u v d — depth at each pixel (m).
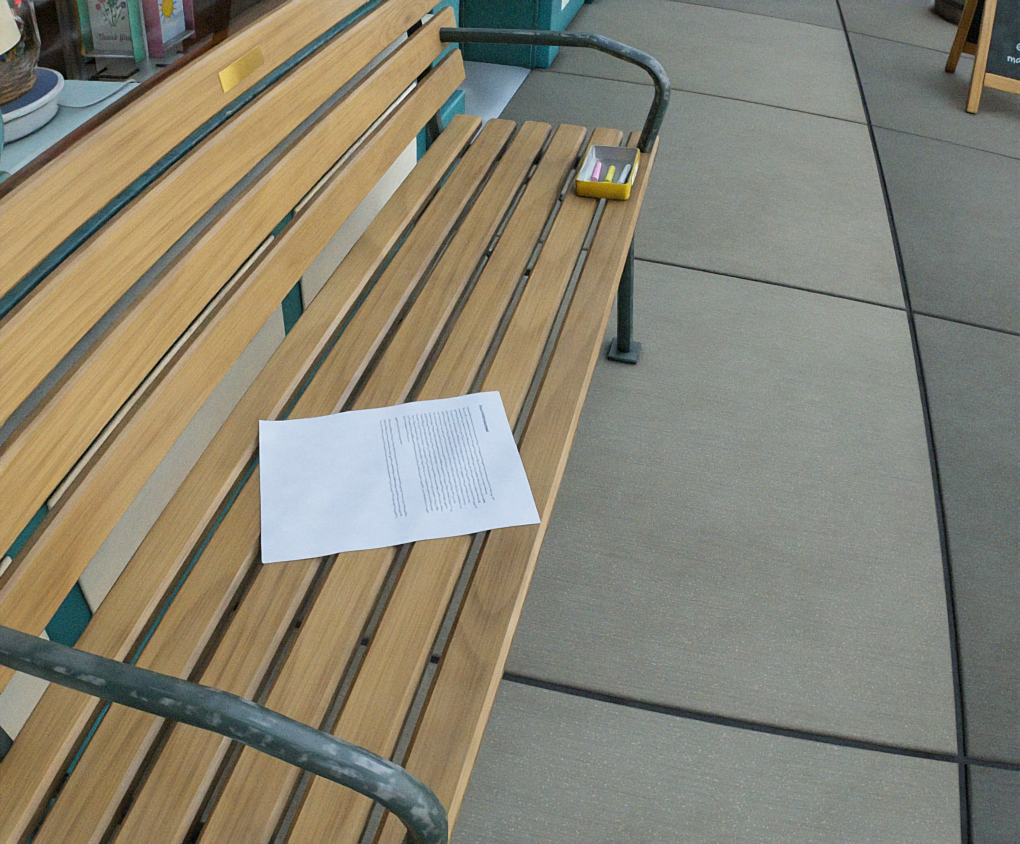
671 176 2.573
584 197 1.494
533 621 1.404
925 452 1.728
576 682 1.323
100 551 1.086
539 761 1.223
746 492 1.630
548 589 1.452
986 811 1.150
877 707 1.291
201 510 0.961
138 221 0.850
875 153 2.836
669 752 1.237
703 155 2.698
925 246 2.362
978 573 1.492
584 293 1.270
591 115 2.886
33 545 0.737
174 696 0.547
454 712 0.776
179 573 0.909
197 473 1.003
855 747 1.249
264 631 0.844
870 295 2.152
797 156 2.744
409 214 1.457
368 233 1.405
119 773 0.723
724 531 1.557
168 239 0.898
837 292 2.153
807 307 2.093
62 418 0.763
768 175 2.622
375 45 1.334
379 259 1.354
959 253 2.348
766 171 2.642
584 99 2.991
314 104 1.170
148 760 0.752
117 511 0.839
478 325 1.217
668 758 1.230
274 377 1.134
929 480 1.668
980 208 2.576
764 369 1.905
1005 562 1.512
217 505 0.974
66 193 0.749
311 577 0.902
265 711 0.549
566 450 1.036
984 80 3.144
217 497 0.978
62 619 1.034
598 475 1.650
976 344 2.021
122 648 0.823
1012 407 1.848
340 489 0.987
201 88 0.929
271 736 0.539
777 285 2.174
